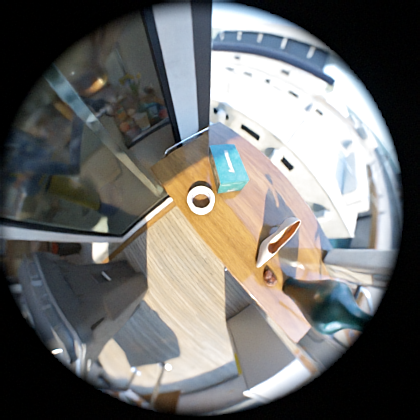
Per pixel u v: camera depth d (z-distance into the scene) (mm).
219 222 443
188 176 506
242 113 1752
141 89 744
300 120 1824
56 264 323
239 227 433
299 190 1835
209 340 842
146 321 945
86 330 176
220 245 418
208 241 425
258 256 383
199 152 544
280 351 271
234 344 541
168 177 510
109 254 1223
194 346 813
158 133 706
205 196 475
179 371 621
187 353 767
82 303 294
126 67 503
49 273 238
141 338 839
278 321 285
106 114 446
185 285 1108
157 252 1229
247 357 358
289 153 1550
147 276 1145
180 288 1098
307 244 382
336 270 277
